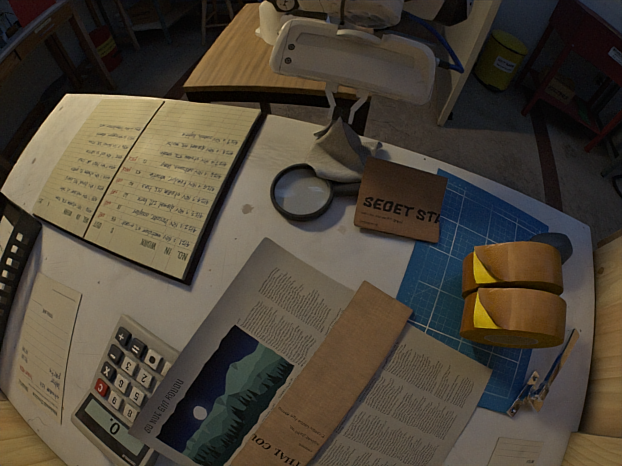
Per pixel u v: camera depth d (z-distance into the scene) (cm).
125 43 189.9
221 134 40.5
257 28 58.0
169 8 175.7
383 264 34.5
